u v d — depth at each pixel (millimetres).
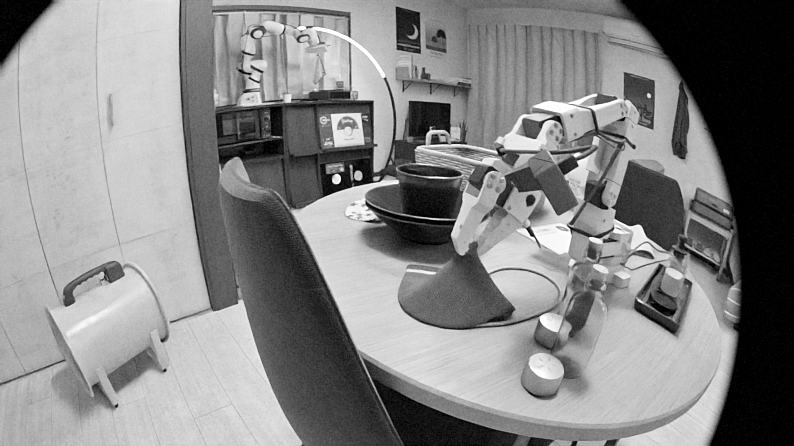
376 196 559
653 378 247
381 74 3169
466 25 3755
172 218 1409
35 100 831
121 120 1103
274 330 319
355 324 354
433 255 487
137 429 1044
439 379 284
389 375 299
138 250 1369
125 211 1270
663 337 298
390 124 3811
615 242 388
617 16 2000
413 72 3528
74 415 1049
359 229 571
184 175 1363
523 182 300
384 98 3614
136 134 1166
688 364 250
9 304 1050
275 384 393
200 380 1278
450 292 349
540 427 236
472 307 341
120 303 1100
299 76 2973
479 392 268
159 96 1151
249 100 2600
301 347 299
